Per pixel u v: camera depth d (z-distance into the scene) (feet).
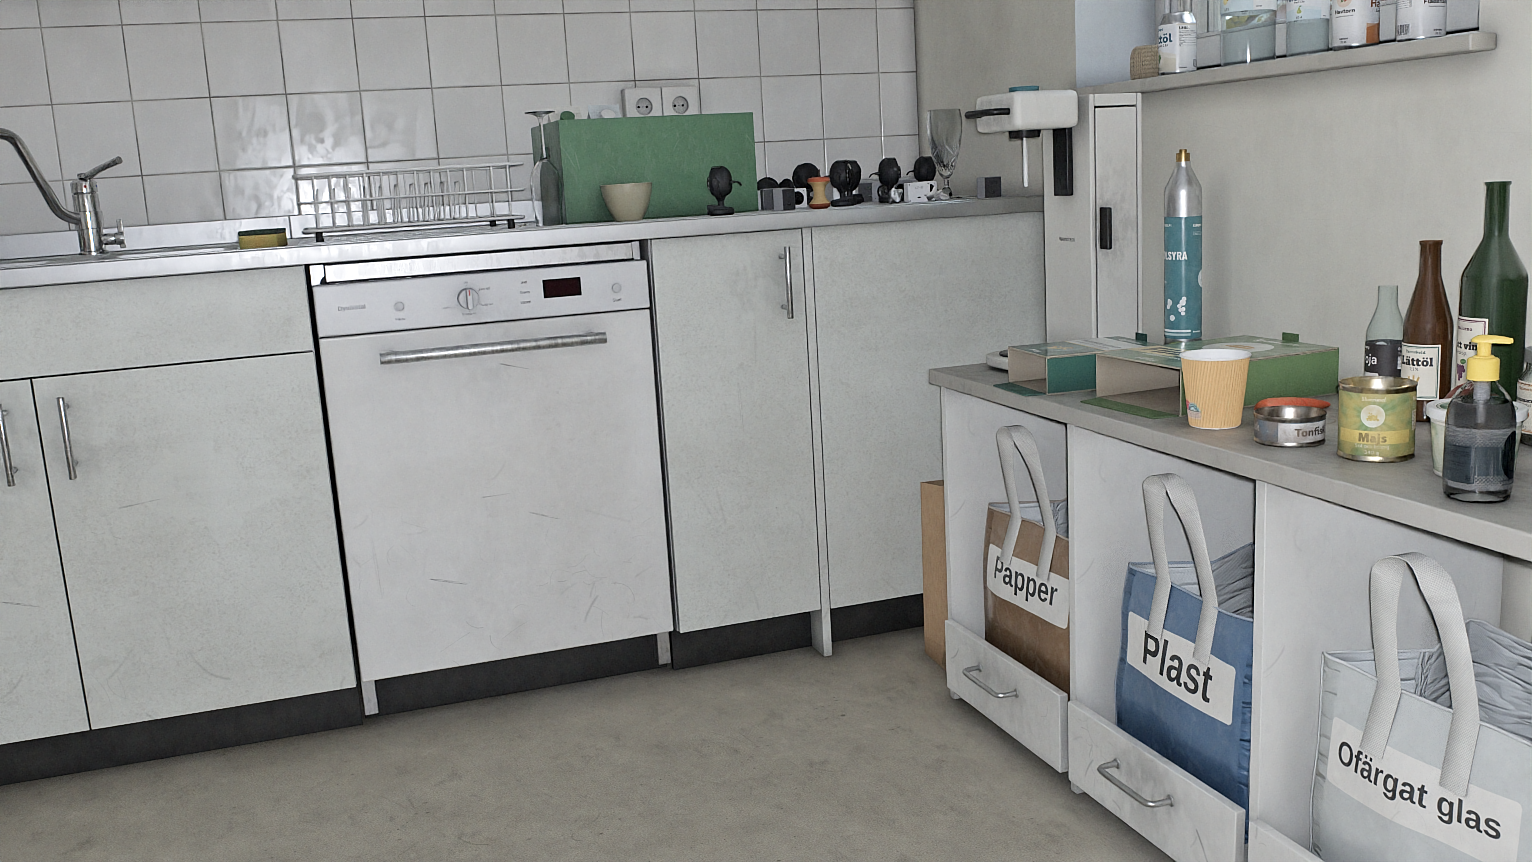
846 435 8.555
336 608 7.662
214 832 6.747
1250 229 6.853
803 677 8.433
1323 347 6.093
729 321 8.164
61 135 8.474
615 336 7.969
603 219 8.409
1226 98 6.906
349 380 7.499
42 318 6.897
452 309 7.611
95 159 8.565
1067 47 8.288
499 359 7.761
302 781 7.302
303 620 7.611
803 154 10.171
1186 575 6.337
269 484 7.423
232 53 8.732
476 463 7.819
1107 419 5.877
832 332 8.402
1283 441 5.086
